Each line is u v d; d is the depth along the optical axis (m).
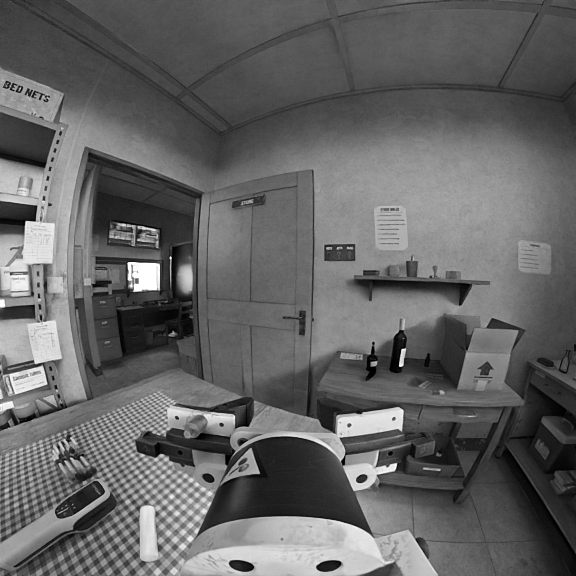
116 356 2.414
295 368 1.334
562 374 0.468
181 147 1.265
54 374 0.424
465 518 0.456
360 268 1.219
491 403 0.521
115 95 0.663
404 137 0.996
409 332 1.111
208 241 1.551
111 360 2.299
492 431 0.538
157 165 1.115
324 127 1.218
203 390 0.723
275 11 0.480
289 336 1.342
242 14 0.484
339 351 1.292
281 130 1.364
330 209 1.268
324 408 0.144
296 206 1.258
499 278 0.836
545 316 0.682
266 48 0.727
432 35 0.457
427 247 1.031
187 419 0.095
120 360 2.362
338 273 1.281
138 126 0.890
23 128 0.246
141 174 1.052
